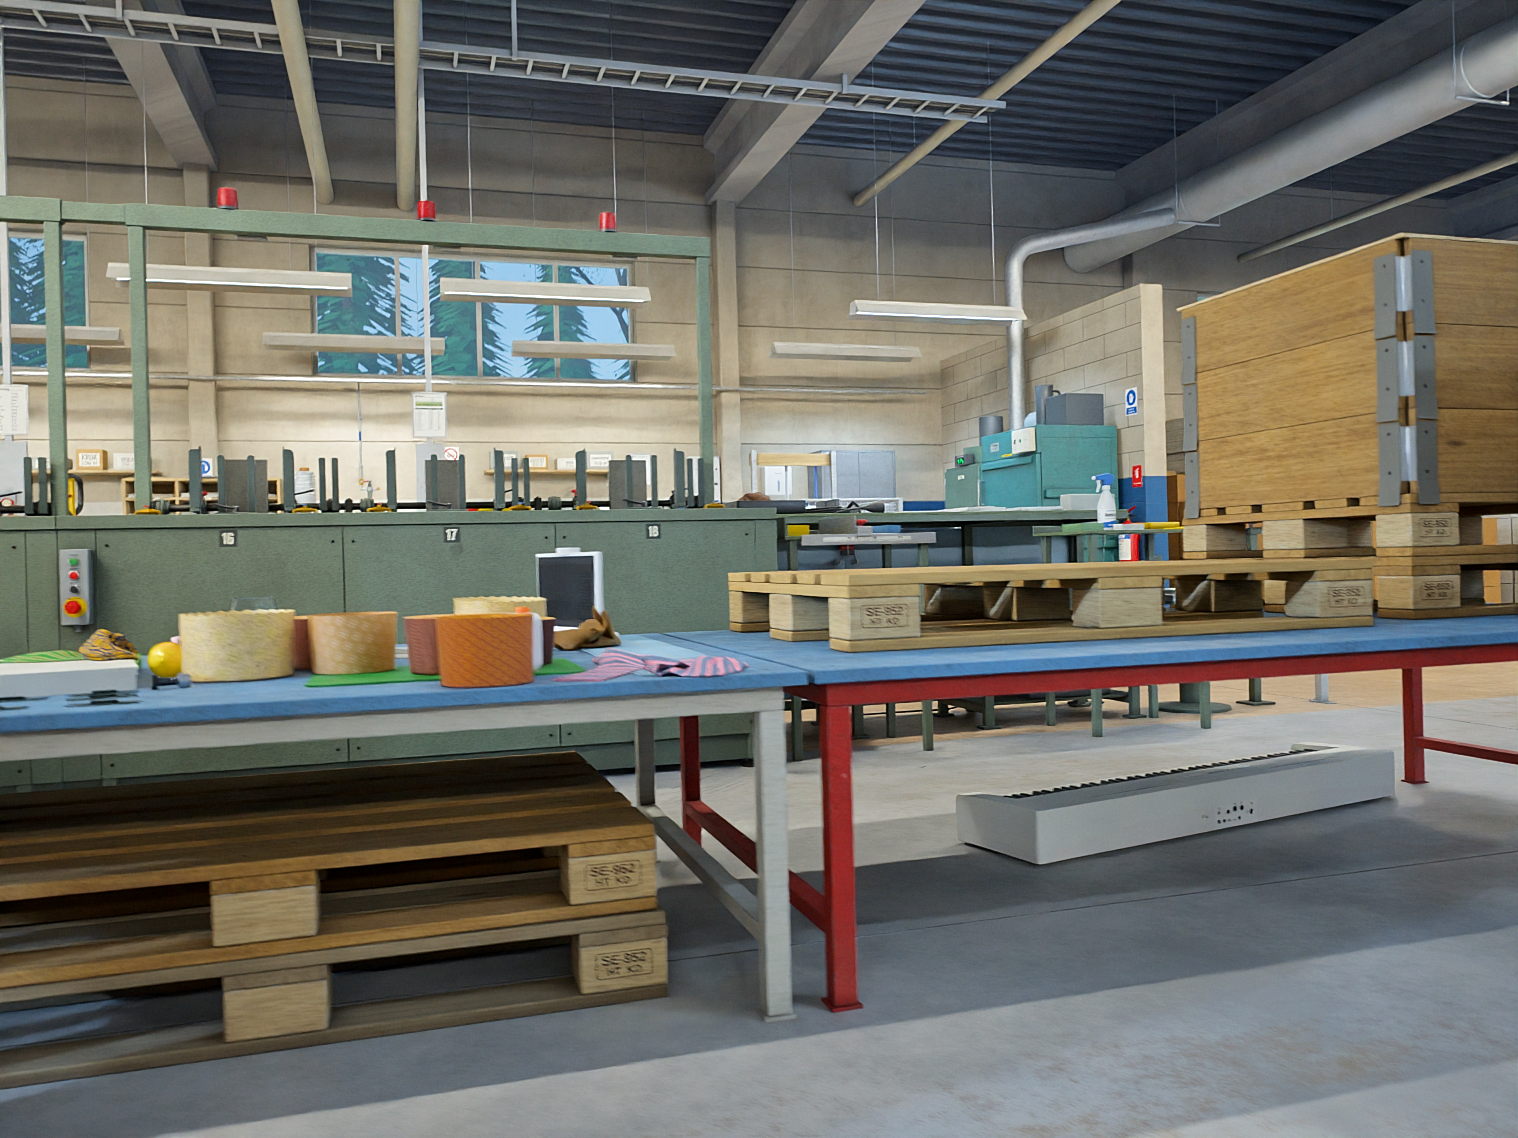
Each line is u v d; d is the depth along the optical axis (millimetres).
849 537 4121
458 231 4170
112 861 1738
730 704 1778
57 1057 1670
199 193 10024
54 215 3790
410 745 3655
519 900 1901
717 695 1772
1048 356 10263
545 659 1966
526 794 2167
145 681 1887
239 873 1709
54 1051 1692
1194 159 11856
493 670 1655
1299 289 2919
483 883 2131
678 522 3917
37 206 3776
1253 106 10874
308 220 4020
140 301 3867
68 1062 1652
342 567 3599
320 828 1925
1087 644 2155
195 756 3472
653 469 4061
